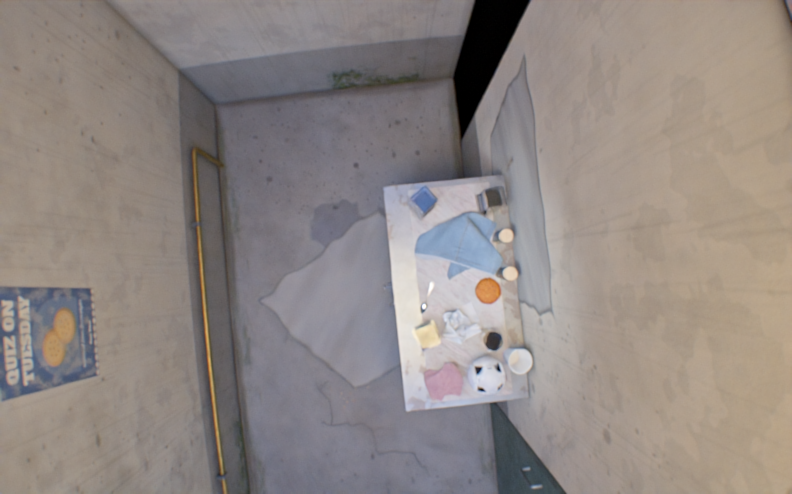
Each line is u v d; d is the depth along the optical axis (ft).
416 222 5.528
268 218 8.514
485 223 5.506
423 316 5.467
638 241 2.635
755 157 1.629
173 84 6.801
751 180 1.668
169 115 6.608
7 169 3.392
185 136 7.138
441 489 8.234
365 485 8.242
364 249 8.475
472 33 6.440
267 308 8.423
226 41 6.407
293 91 8.492
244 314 8.419
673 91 2.111
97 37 4.787
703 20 1.798
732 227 1.814
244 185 8.549
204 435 6.678
